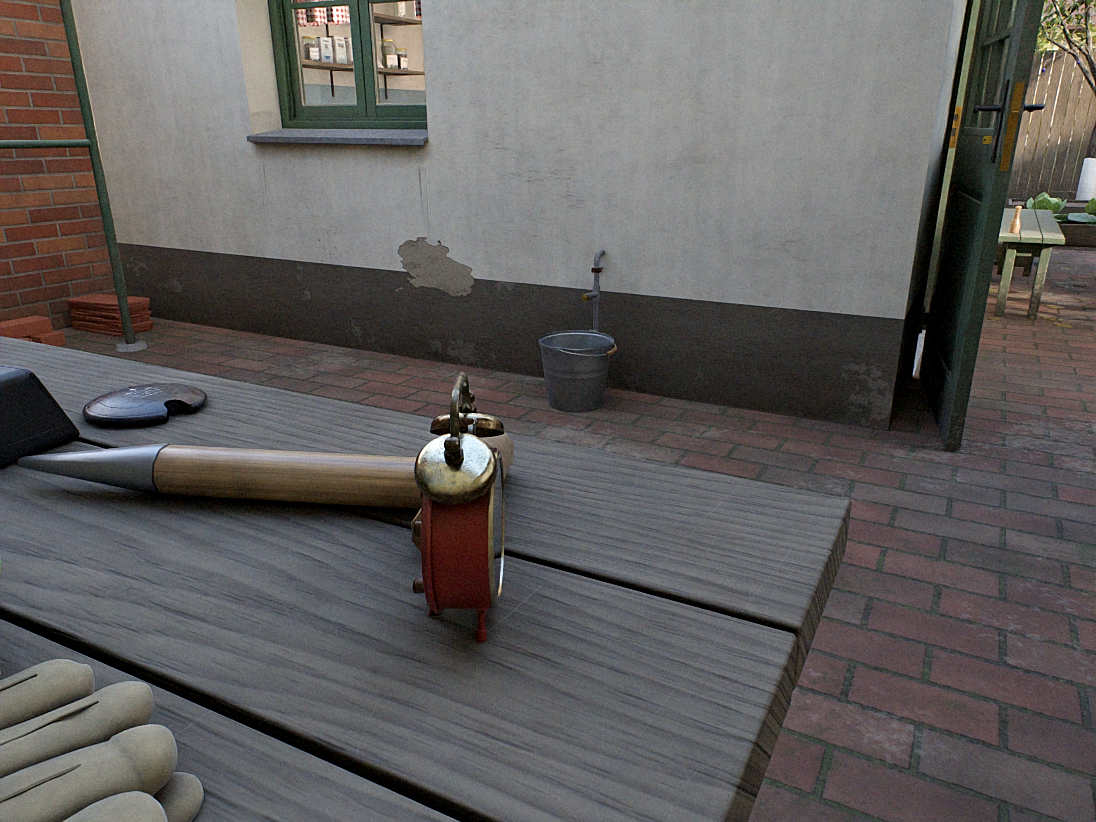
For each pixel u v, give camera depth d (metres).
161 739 0.252
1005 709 1.501
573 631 0.340
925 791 1.318
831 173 2.676
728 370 3.041
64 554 0.403
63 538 0.419
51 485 0.480
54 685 0.279
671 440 2.759
